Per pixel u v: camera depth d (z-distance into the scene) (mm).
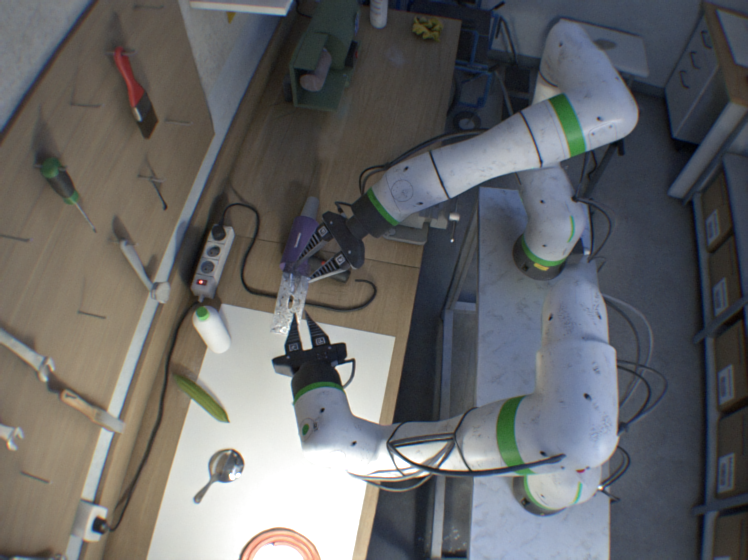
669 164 2990
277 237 1652
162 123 1236
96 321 1107
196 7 1257
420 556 2080
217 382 1452
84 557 1144
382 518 2144
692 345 2501
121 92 1032
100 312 1118
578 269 1589
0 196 749
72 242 972
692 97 2720
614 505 2172
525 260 1546
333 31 1733
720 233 2478
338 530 1297
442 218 1595
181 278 1522
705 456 2261
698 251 2737
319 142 1814
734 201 2325
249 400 1434
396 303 1569
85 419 1110
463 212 2788
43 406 946
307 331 1524
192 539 1271
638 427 2324
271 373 1468
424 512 2159
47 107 816
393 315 1553
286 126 1841
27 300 862
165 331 1471
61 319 975
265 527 1294
